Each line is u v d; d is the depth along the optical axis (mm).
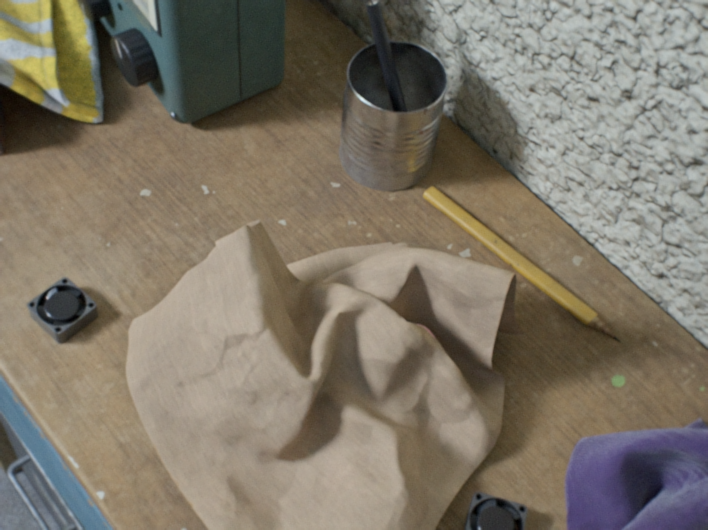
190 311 659
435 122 744
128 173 780
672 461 642
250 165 791
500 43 743
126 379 686
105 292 722
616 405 699
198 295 658
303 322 676
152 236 750
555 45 699
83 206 760
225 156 795
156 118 811
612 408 698
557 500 660
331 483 639
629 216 728
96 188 770
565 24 681
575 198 766
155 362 672
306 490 645
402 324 641
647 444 632
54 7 831
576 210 773
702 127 634
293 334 656
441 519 648
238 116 817
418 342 644
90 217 755
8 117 802
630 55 652
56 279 725
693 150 648
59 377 684
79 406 674
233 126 811
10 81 761
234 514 628
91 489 644
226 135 806
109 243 744
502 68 756
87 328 705
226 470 654
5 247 737
